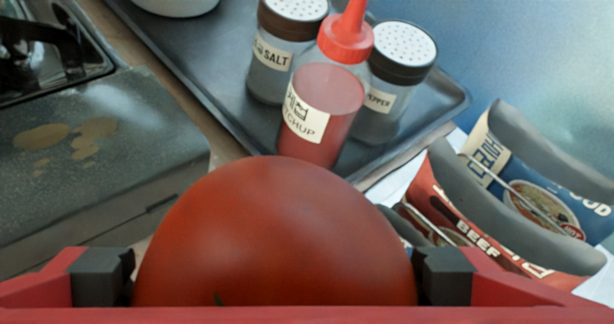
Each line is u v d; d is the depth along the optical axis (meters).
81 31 0.441
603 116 1.730
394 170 0.544
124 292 0.123
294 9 0.486
